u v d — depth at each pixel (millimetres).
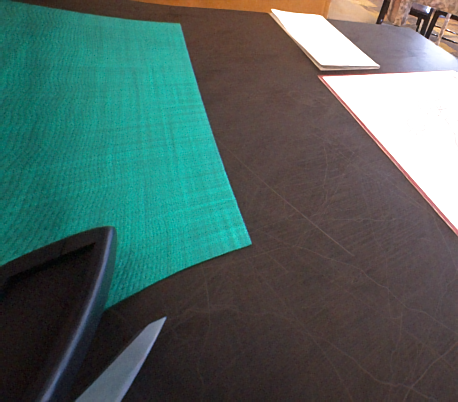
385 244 215
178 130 237
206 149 232
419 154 318
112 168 194
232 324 146
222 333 143
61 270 132
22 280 131
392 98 406
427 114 400
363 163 280
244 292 158
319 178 248
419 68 541
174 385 133
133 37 328
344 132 311
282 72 373
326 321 159
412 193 268
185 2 819
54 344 117
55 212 172
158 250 162
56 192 179
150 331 126
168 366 136
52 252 132
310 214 216
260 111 296
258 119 285
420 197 267
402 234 227
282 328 150
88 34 309
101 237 136
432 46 690
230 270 165
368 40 580
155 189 189
